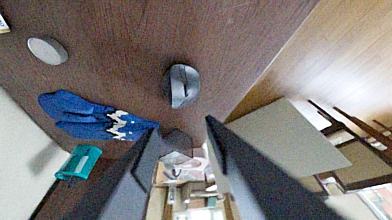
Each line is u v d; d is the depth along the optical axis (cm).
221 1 13.7
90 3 12.9
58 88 20.7
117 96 23.1
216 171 126.6
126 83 21.1
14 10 12.5
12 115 23.0
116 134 28.1
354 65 100.2
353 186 82.1
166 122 30.4
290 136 99.9
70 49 16.2
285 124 106.5
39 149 30.5
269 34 16.7
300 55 90.9
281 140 102.7
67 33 14.8
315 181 125.2
